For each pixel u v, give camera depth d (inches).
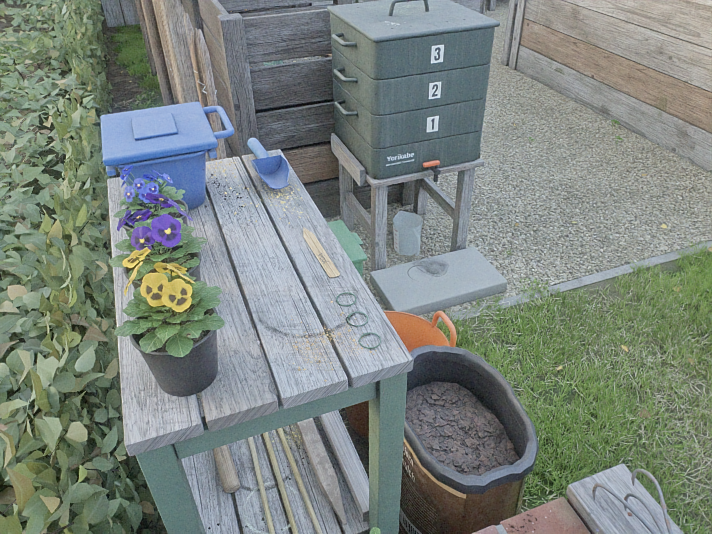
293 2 105.84
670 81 112.30
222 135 37.70
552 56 142.54
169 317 24.40
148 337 24.00
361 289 32.70
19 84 89.91
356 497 40.30
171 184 37.88
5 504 34.81
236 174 44.18
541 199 101.78
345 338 29.52
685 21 106.33
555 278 83.59
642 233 92.64
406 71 66.78
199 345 24.63
